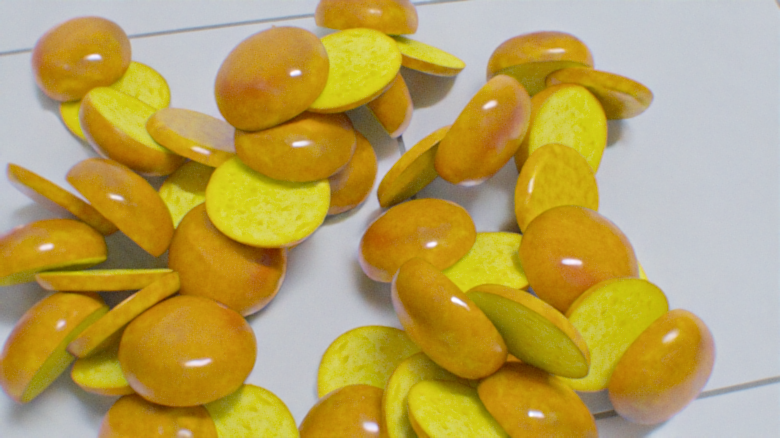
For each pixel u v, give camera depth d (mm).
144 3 832
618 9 862
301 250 709
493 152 638
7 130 751
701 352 592
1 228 703
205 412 584
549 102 694
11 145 744
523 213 668
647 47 839
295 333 673
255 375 654
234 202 642
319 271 700
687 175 766
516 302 515
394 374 575
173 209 696
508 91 634
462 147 630
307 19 832
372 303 689
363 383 643
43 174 731
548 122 697
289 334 672
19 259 590
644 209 746
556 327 509
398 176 654
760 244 735
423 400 562
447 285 544
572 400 571
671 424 652
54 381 642
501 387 565
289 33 638
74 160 740
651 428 649
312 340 671
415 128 775
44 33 759
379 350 657
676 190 758
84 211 633
